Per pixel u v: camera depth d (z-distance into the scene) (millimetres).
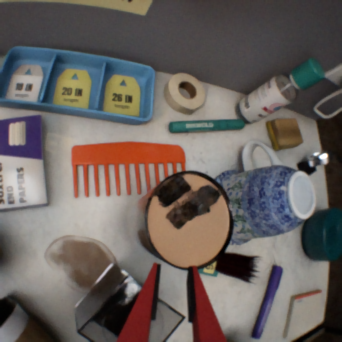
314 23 223
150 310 85
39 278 239
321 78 255
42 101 262
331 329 1224
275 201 247
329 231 361
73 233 268
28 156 237
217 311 315
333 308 1647
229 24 253
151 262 296
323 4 187
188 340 289
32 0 188
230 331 315
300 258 399
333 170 1940
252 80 374
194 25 259
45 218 259
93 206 284
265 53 302
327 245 354
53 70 288
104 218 286
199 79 379
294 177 245
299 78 275
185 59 328
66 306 243
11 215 242
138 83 337
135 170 310
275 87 310
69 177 280
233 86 396
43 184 238
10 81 263
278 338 347
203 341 70
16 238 239
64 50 276
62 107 263
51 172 272
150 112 306
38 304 230
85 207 280
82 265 263
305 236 395
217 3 221
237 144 388
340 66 287
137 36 278
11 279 225
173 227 192
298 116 480
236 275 327
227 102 399
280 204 244
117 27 258
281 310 360
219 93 397
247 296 339
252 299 341
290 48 282
